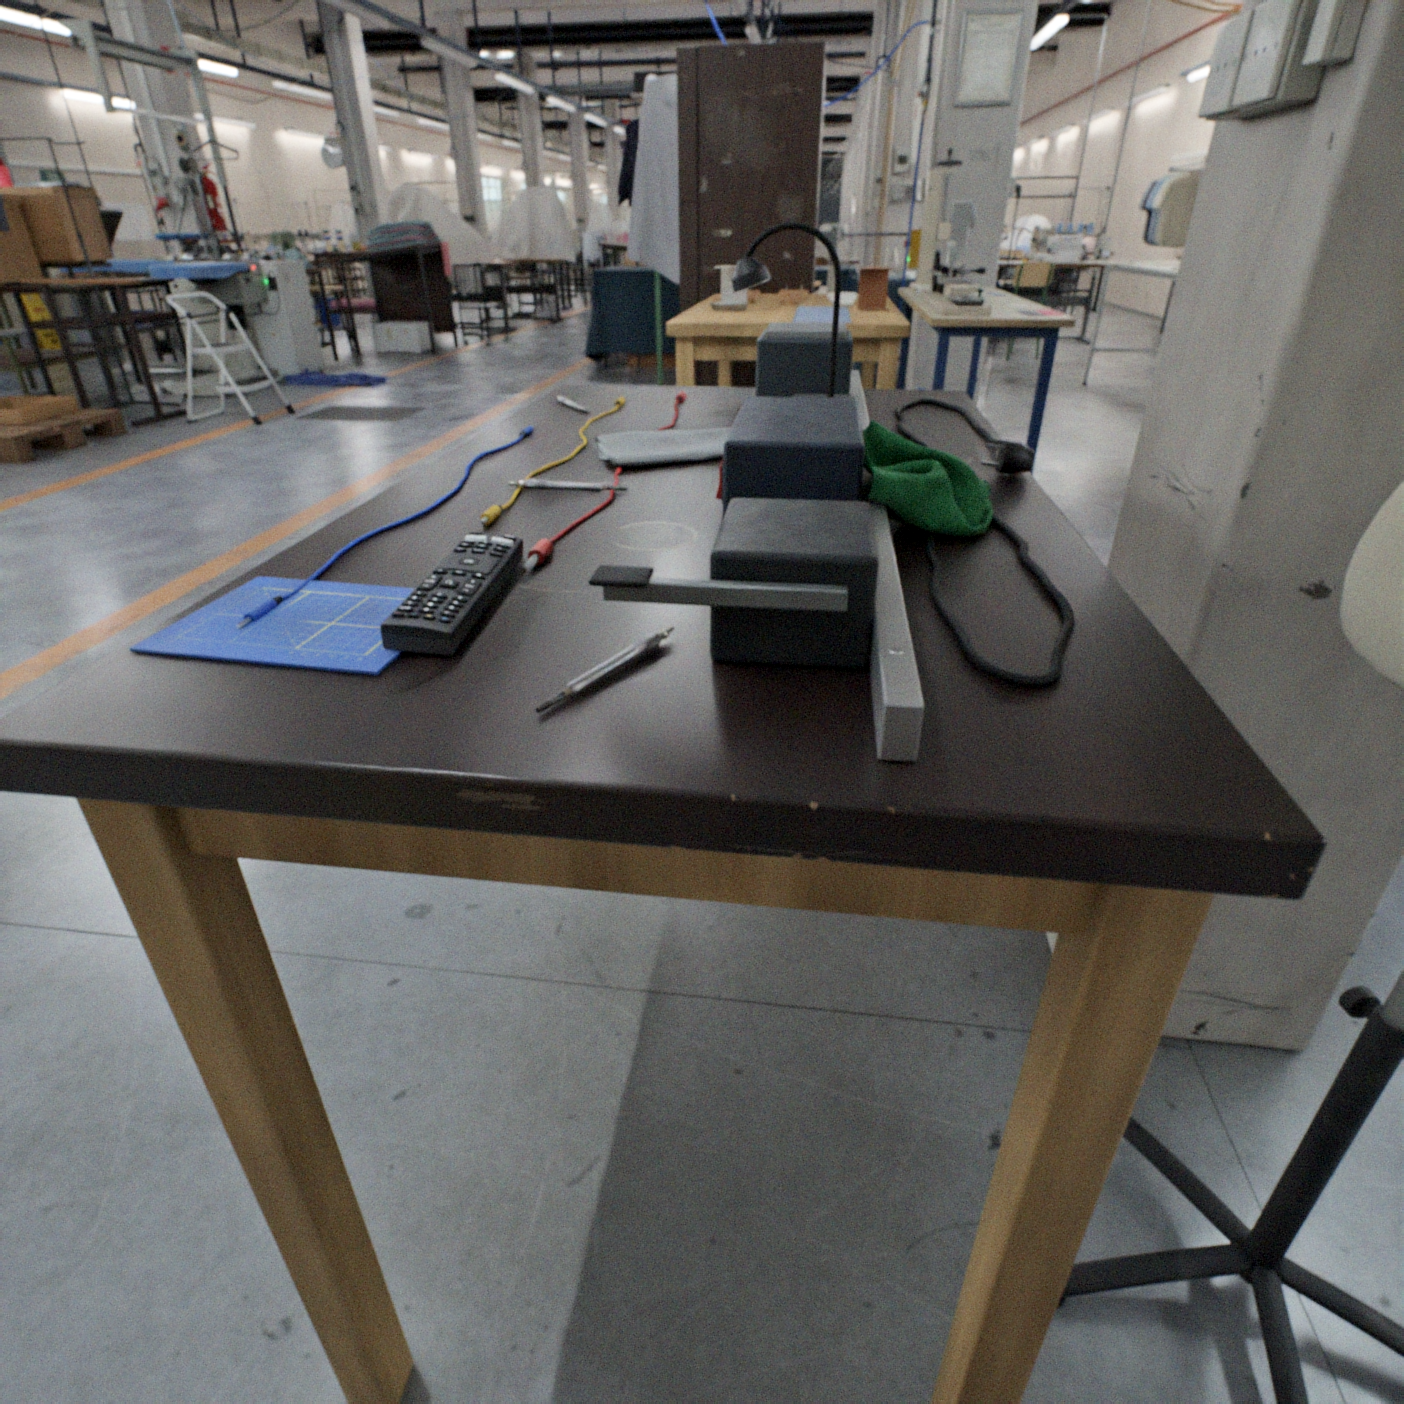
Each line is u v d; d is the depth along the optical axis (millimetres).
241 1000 600
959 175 3790
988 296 2983
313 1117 702
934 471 733
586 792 423
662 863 490
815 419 790
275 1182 694
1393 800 1052
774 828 418
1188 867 396
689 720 476
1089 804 404
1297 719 1018
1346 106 752
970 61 3586
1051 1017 521
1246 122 934
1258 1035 1268
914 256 4141
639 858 491
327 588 647
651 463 973
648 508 834
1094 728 465
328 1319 802
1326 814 1074
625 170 5374
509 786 428
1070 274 8485
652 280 7154
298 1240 736
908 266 4169
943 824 403
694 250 3492
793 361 1148
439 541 751
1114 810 400
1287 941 1177
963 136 3719
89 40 5451
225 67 11478
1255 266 896
